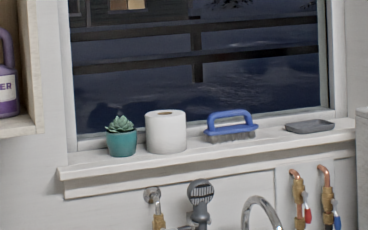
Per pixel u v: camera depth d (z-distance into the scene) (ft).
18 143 4.989
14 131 4.005
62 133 5.089
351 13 6.173
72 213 5.152
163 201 5.383
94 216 5.209
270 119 6.102
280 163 5.655
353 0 6.125
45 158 5.060
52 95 5.048
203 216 5.201
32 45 4.008
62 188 5.115
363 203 5.526
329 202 5.628
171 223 5.416
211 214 5.524
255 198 5.081
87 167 5.020
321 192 5.800
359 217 5.602
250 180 5.619
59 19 5.438
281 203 5.682
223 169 5.491
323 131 5.816
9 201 4.994
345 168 5.909
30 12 3.992
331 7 6.243
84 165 5.084
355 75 6.187
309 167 5.747
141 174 5.269
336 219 5.529
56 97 5.058
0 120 4.283
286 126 5.886
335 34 6.264
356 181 5.953
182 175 5.379
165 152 5.276
